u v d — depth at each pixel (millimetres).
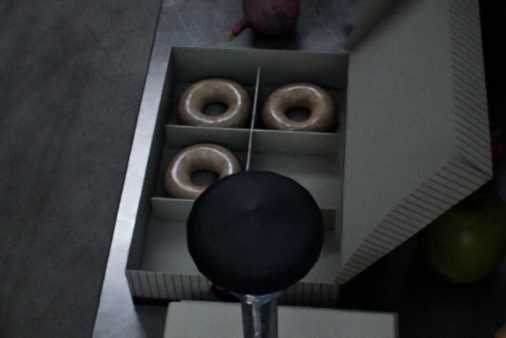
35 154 2261
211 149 1048
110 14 2560
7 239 2110
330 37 1199
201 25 1221
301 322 720
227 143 1071
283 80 1134
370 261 856
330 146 1059
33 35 2518
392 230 813
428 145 849
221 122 1075
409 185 852
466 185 754
